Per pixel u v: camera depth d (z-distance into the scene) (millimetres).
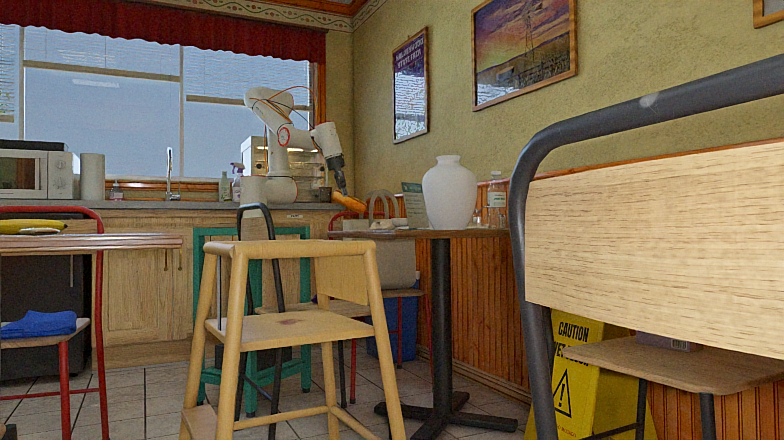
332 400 1590
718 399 1462
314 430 1953
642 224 373
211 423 1276
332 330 1225
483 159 2472
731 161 315
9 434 808
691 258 338
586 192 432
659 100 356
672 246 350
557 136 458
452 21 2721
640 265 375
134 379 2656
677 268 347
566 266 462
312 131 2186
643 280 372
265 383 2166
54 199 2804
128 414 2147
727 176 317
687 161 340
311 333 1192
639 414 1440
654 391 1645
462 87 2636
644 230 371
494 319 2395
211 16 3526
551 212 486
